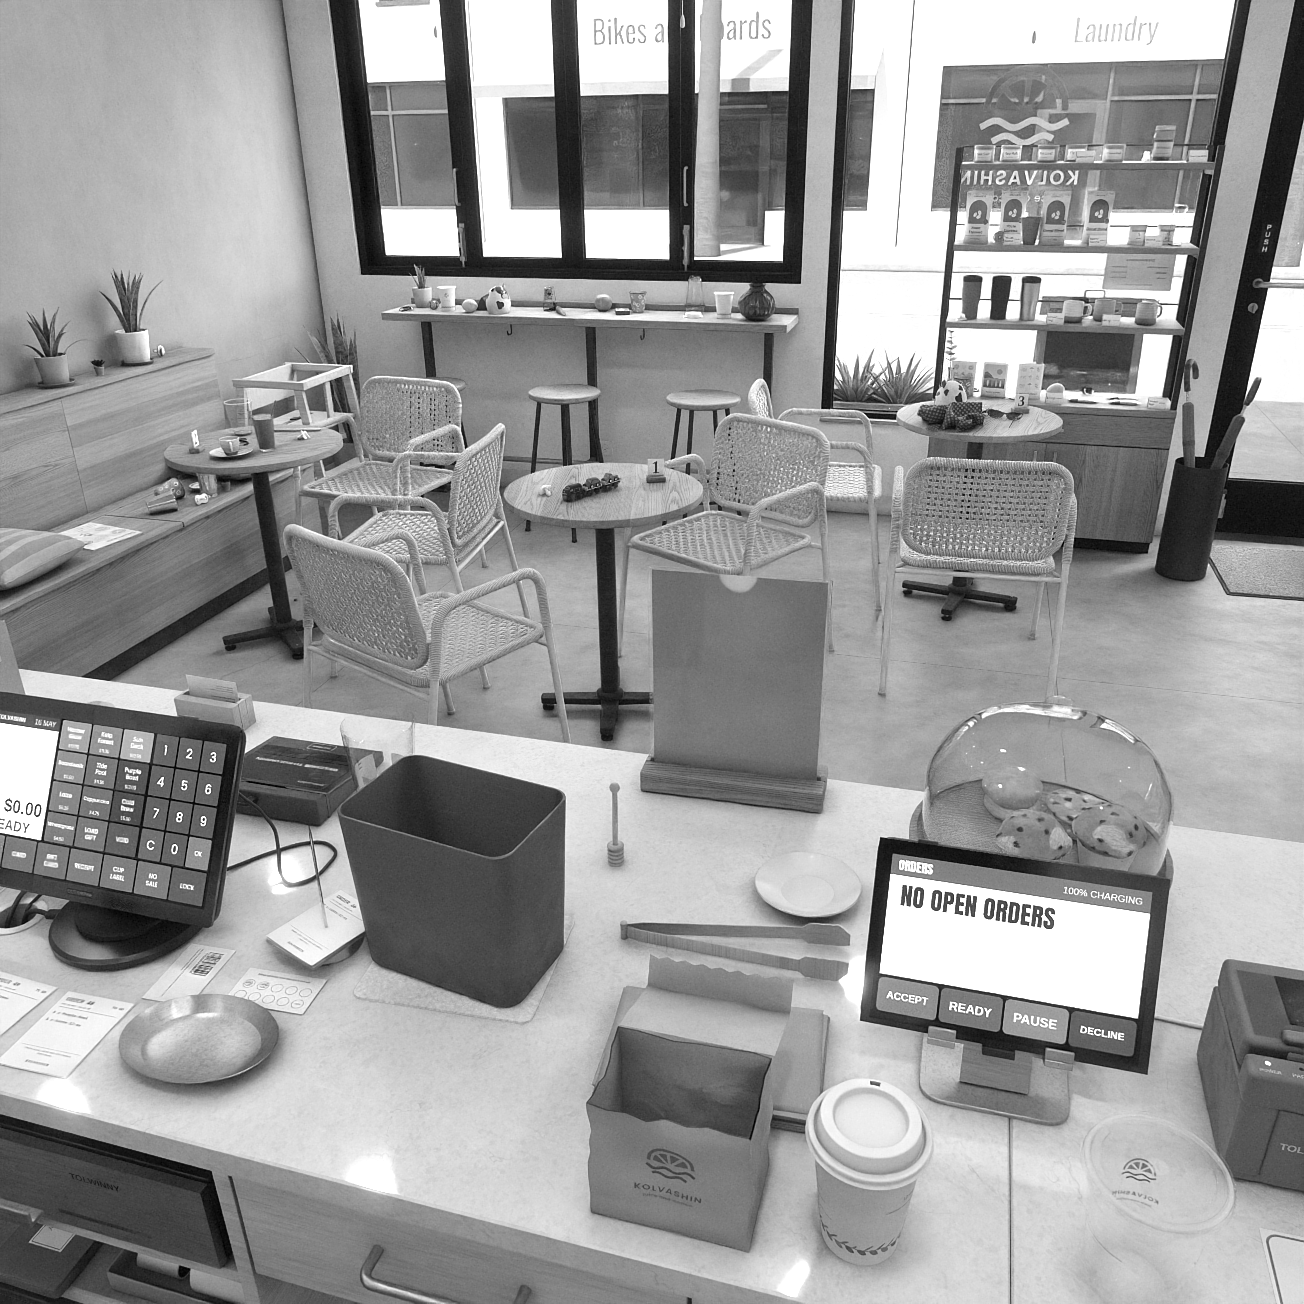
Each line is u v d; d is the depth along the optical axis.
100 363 4.226
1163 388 4.804
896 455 5.305
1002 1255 0.846
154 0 4.446
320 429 4.036
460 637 3.105
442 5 5.107
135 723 1.143
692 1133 0.815
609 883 1.276
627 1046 0.912
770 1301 0.825
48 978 1.141
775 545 3.751
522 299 5.502
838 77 4.729
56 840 1.153
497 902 1.022
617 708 3.549
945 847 0.988
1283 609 4.306
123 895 1.126
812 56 4.706
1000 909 0.975
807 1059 1.005
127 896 1.125
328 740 1.589
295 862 1.321
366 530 3.943
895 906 0.999
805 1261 0.843
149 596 3.980
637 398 5.548
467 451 3.516
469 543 3.766
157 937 1.174
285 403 5.596
